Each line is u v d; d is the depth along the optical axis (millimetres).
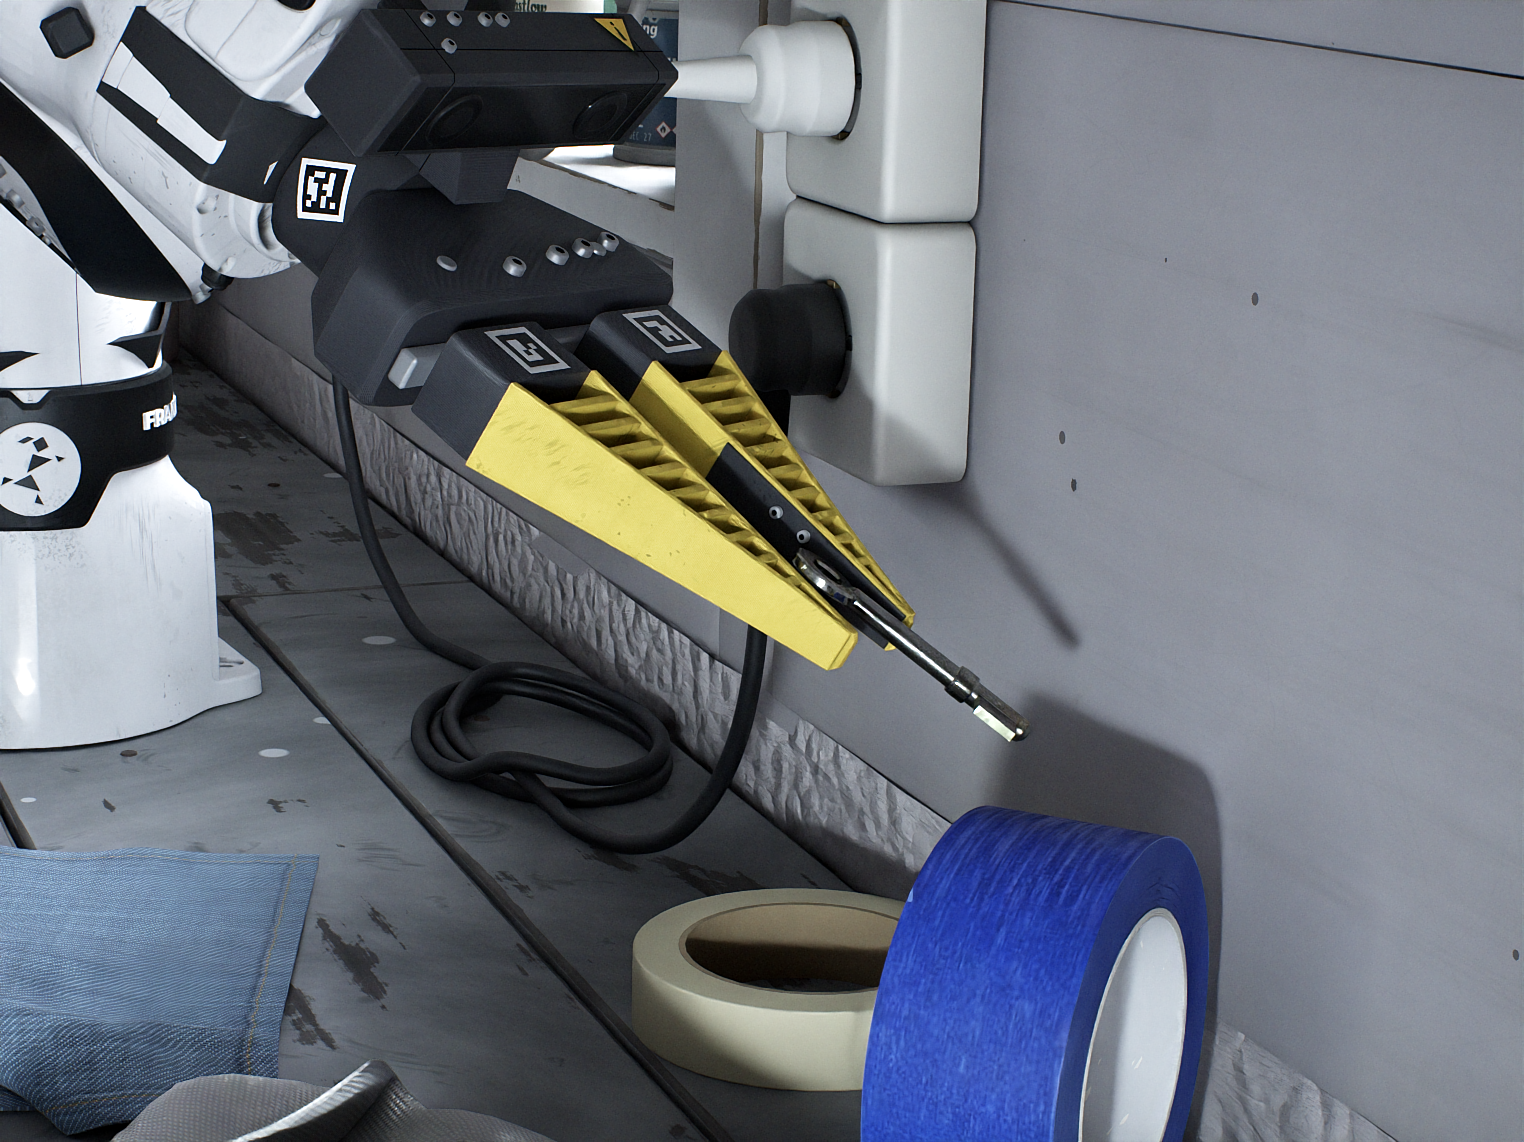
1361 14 769
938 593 1021
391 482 1657
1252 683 838
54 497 1199
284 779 1185
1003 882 758
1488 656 735
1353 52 778
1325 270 791
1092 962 740
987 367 977
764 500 833
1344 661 794
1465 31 729
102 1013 943
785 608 793
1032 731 963
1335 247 786
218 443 1798
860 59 981
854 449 994
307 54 843
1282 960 832
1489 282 726
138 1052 877
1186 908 805
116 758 1204
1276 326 815
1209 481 852
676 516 793
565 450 794
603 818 1150
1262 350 822
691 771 1210
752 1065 910
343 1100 708
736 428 844
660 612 1280
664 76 879
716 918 979
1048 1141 731
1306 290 800
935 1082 742
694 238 1158
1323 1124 822
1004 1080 735
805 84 969
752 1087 911
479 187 850
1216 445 848
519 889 1072
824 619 791
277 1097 779
